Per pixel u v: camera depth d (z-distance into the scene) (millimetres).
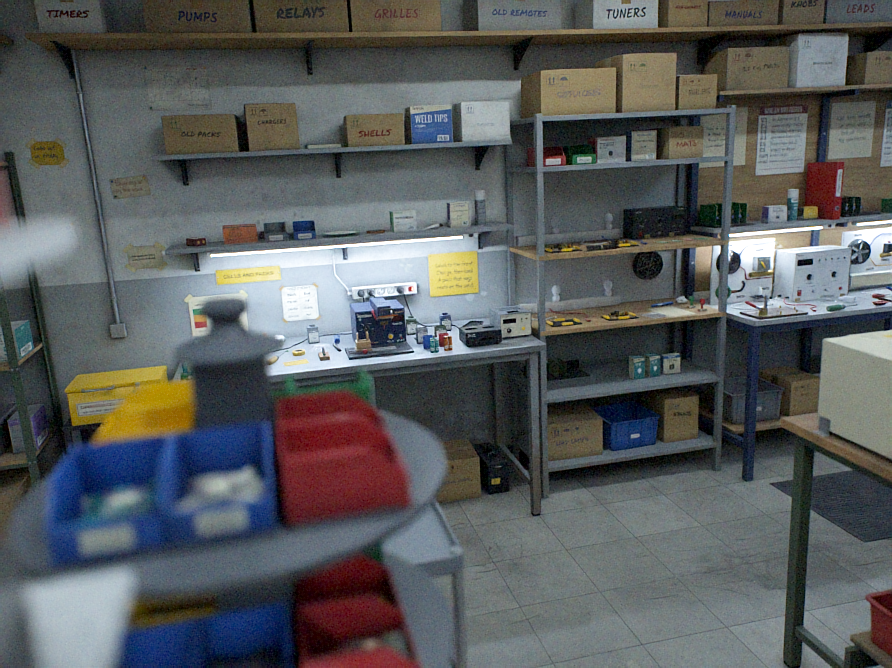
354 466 841
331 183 3531
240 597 992
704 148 3932
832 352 2068
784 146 4044
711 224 3903
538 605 2803
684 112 3392
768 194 4088
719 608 2738
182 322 3505
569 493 3700
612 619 2701
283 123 3207
